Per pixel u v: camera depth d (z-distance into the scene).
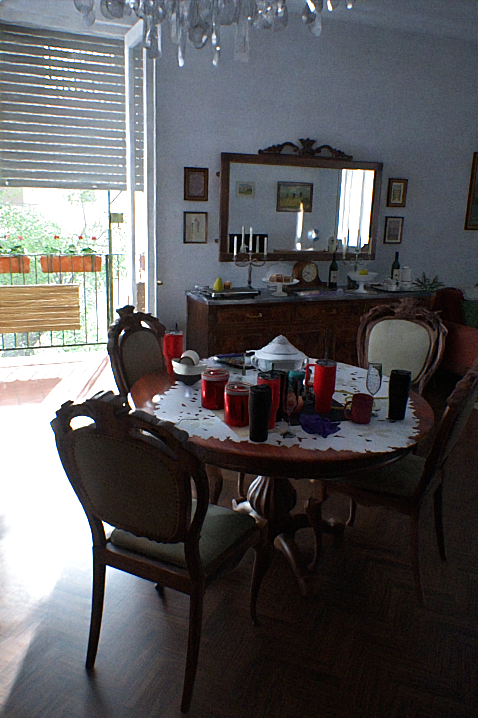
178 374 2.665
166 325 4.664
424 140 5.201
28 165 4.149
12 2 3.693
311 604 2.459
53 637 2.229
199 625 1.896
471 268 5.766
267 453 2.009
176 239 4.530
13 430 4.181
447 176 5.391
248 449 2.037
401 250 5.386
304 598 2.495
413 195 5.294
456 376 5.882
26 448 3.890
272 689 2.022
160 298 4.592
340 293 4.693
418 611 2.436
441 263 5.605
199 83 4.318
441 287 5.674
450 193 5.450
